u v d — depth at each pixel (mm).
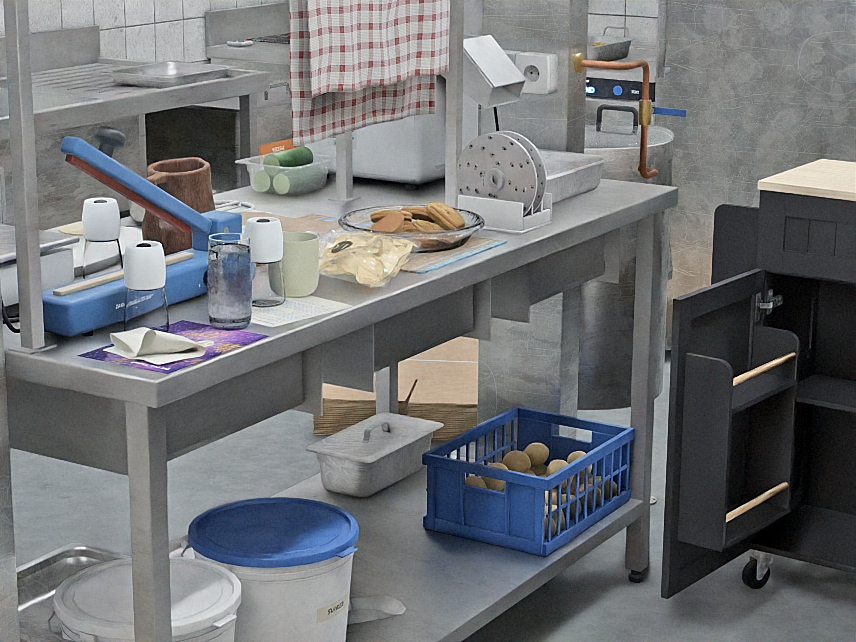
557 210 3682
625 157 4239
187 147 5882
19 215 2614
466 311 3456
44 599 3382
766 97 5511
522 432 4182
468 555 3769
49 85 5437
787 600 4056
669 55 5647
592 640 3848
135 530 2622
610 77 5819
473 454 4996
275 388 2961
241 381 2880
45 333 2756
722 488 3713
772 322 4010
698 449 3730
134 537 2626
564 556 3778
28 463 4899
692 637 3866
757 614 3982
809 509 4285
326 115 3255
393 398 4408
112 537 4391
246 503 3283
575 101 4071
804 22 5399
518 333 4234
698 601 4048
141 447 2582
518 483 3750
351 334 3154
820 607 4020
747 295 3874
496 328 4263
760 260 3904
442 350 5607
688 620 3949
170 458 2754
